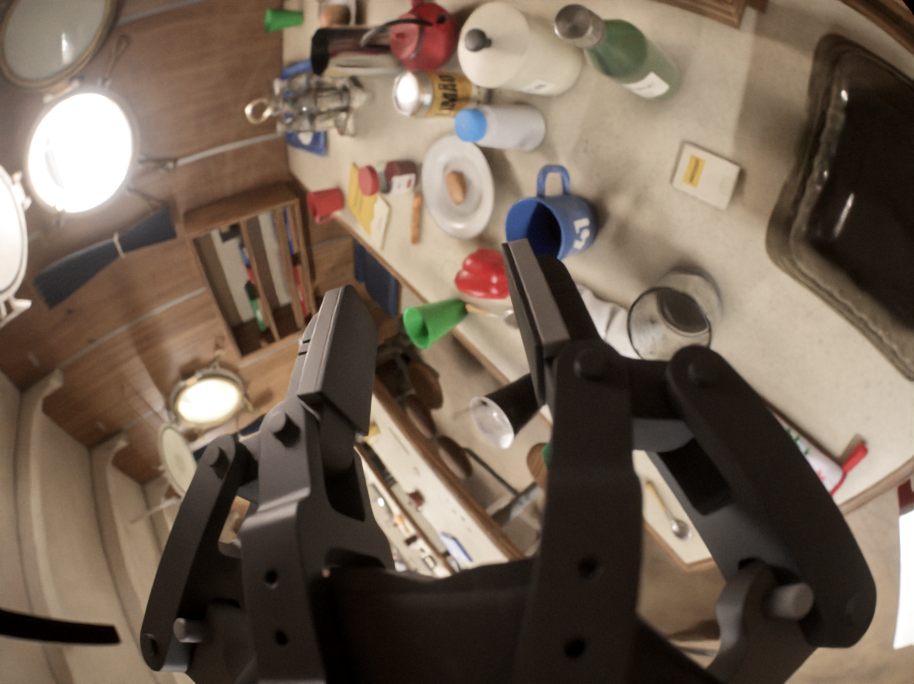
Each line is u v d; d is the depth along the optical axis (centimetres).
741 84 14.5
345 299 8.3
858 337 14.2
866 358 13.7
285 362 194.7
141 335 112.5
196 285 121.0
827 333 17.1
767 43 10.0
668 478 5.2
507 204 43.8
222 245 118.0
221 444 6.0
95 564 73.8
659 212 27.9
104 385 107.6
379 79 50.4
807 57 7.7
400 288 156.5
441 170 49.4
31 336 64.8
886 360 11.6
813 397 19.7
